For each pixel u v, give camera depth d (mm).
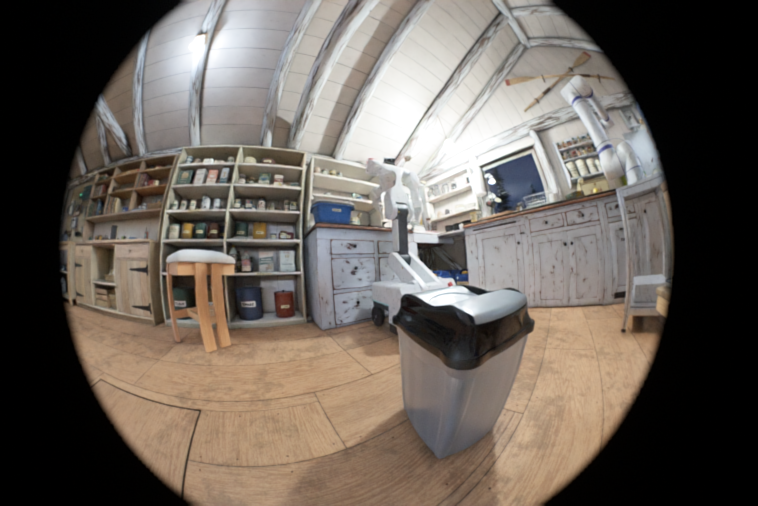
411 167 2743
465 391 206
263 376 605
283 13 428
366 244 1652
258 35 555
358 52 1061
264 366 698
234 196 1418
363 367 767
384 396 527
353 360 845
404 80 1440
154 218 963
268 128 1448
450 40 901
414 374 361
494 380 217
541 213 1021
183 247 1199
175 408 172
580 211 665
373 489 132
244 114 1263
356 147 2182
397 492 117
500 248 1423
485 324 221
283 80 1070
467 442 203
